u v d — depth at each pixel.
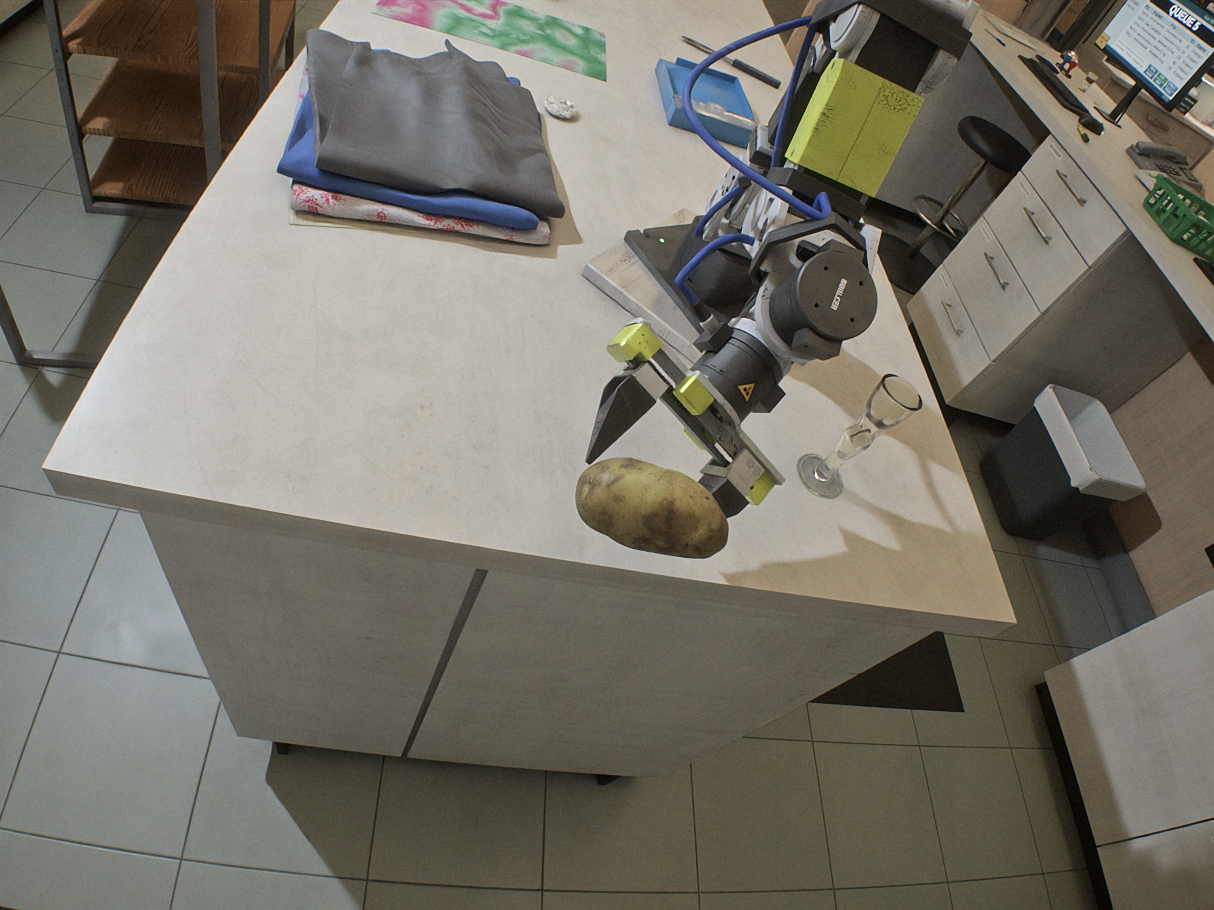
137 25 1.489
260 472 0.477
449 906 1.097
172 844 1.014
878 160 0.477
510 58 0.970
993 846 1.469
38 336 1.453
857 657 0.744
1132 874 1.328
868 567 0.608
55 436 1.338
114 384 0.477
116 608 1.194
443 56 0.869
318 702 0.887
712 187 0.923
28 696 1.057
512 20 1.054
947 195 3.038
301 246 0.617
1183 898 1.207
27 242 1.588
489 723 0.948
